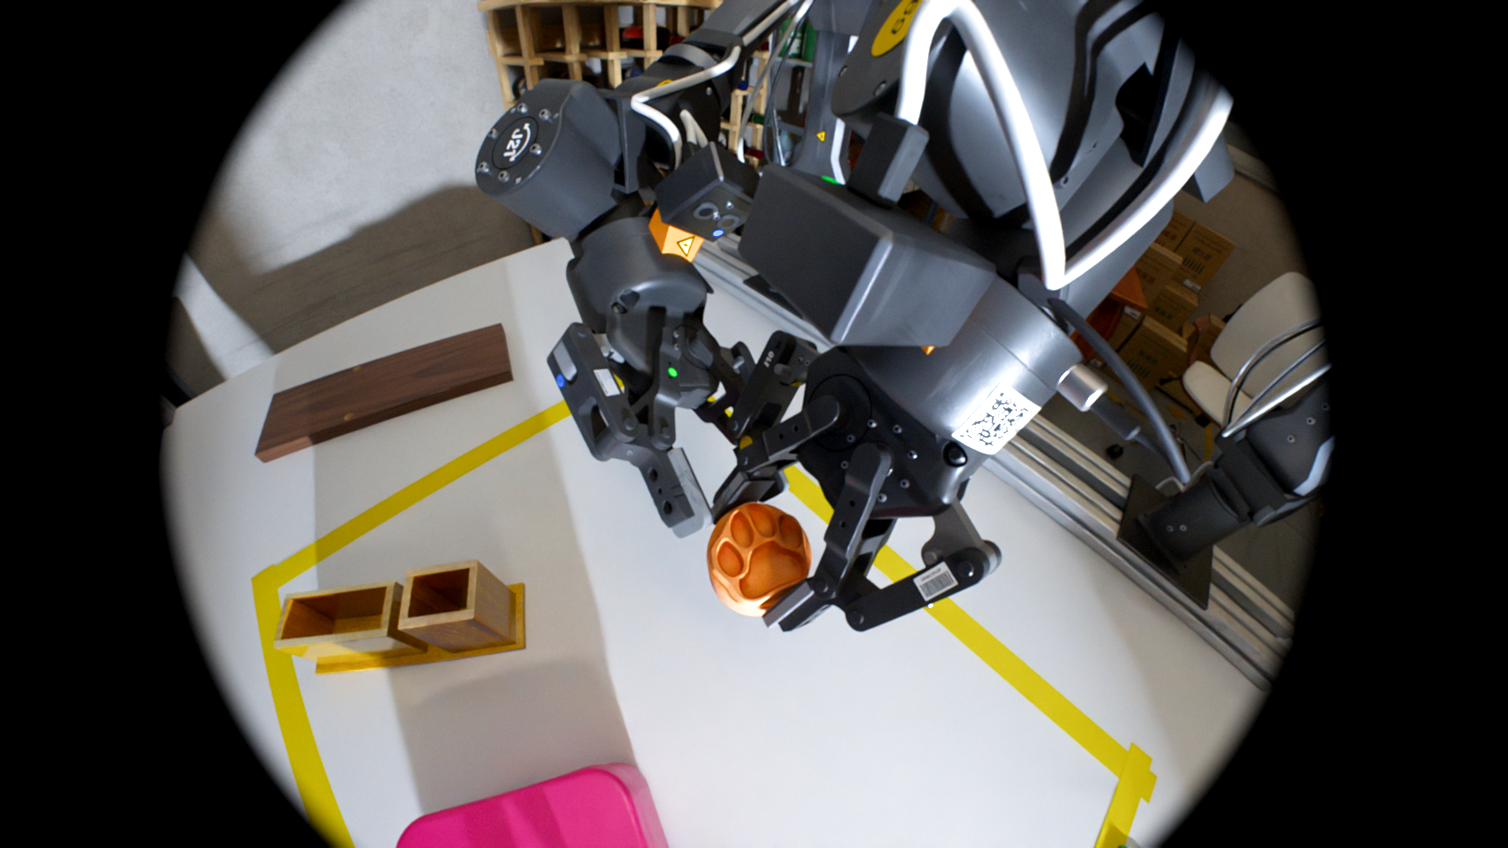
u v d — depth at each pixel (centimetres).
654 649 32.3
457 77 82.8
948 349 11.1
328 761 22.6
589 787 18.9
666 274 20.6
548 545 37.2
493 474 41.5
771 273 8.7
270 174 65.7
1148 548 36.6
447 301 61.1
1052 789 26.1
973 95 7.1
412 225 97.4
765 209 8.6
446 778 23.9
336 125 70.4
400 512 37.3
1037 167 6.0
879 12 9.3
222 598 28.1
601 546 37.7
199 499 33.9
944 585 12.8
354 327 55.5
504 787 24.3
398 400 44.5
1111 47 6.6
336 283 90.5
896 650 33.7
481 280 65.6
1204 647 33.7
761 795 26.0
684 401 22.8
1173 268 155.1
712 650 32.7
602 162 20.0
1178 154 5.5
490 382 49.0
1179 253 190.9
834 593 15.9
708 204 18.8
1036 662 33.2
